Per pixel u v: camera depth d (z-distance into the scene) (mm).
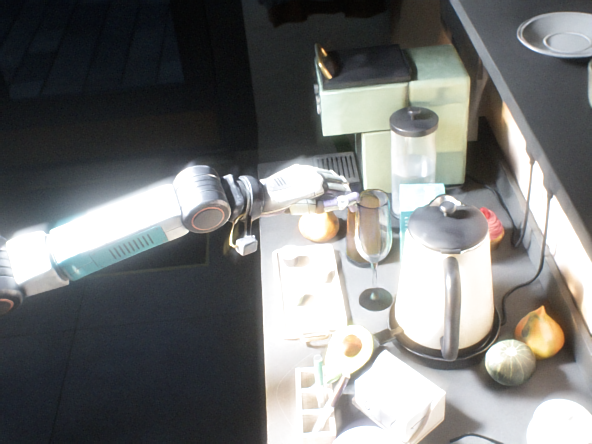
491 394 1198
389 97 1449
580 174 723
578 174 723
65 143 3407
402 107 1463
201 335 2611
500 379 1177
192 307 2719
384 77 1436
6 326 2727
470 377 1227
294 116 3232
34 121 3336
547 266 1326
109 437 2319
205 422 2331
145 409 2389
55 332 2682
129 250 1108
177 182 1113
